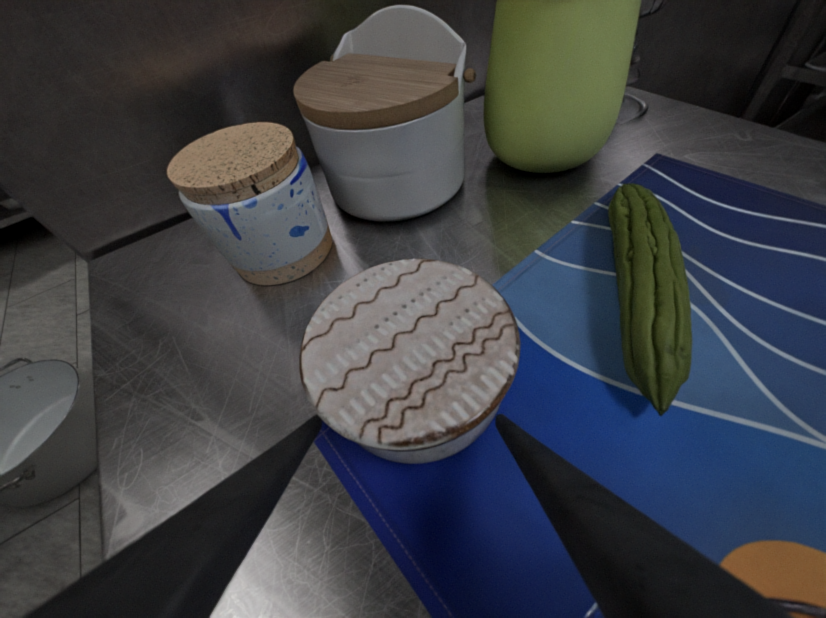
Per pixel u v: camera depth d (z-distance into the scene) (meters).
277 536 0.171
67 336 1.526
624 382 0.199
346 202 0.305
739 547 0.149
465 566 0.155
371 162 0.263
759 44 0.809
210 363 0.240
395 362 0.151
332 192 0.315
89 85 0.269
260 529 0.095
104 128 0.288
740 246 0.252
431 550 0.160
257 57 0.315
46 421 1.266
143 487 0.193
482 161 0.360
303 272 0.280
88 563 0.977
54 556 0.997
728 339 0.208
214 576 0.072
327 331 0.165
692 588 0.062
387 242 0.297
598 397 0.195
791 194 0.281
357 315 0.169
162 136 0.311
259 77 0.325
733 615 0.057
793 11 0.681
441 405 0.138
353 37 0.305
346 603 0.153
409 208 0.296
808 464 0.165
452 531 0.164
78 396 1.084
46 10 0.237
